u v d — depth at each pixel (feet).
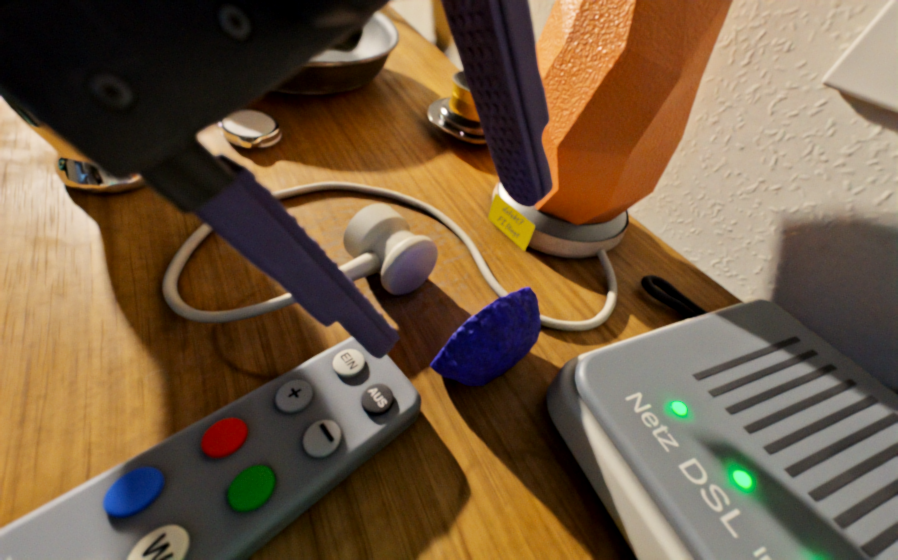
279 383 0.511
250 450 0.455
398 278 0.651
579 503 0.526
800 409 0.538
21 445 0.481
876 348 0.754
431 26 1.723
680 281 0.876
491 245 0.857
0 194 0.722
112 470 0.431
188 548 0.395
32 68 0.183
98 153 0.203
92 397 0.523
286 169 0.915
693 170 0.923
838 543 0.435
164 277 0.641
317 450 0.458
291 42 0.233
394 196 0.900
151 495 0.412
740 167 0.847
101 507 0.408
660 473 0.449
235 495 0.420
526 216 0.843
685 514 0.425
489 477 0.526
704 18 0.594
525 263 0.834
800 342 0.621
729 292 0.875
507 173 0.500
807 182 0.768
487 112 0.449
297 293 0.336
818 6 0.711
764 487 0.460
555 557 0.482
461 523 0.486
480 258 0.796
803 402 0.546
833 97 0.717
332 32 0.244
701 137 0.894
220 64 0.218
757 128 0.809
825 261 0.776
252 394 0.499
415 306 0.702
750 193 0.843
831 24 0.703
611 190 0.732
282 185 0.873
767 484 0.463
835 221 0.751
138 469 0.425
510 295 0.552
